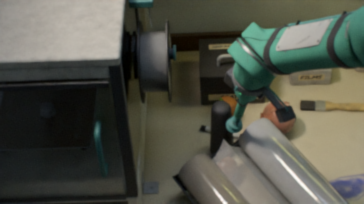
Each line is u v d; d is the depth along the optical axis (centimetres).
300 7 187.6
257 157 158.1
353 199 160.3
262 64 126.0
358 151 169.4
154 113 180.4
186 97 183.6
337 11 188.5
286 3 186.8
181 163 169.2
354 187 162.4
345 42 106.1
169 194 163.4
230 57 175.8
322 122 176.0
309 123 176.0
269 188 155.5
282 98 182.0
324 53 110.8
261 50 123.7
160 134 175.6
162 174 167.3
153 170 168.2
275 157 155.3
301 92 183.1
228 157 163.1
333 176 164.8
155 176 167.0
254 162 160.3
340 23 109.4
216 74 175.8
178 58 193.5
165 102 182.7
